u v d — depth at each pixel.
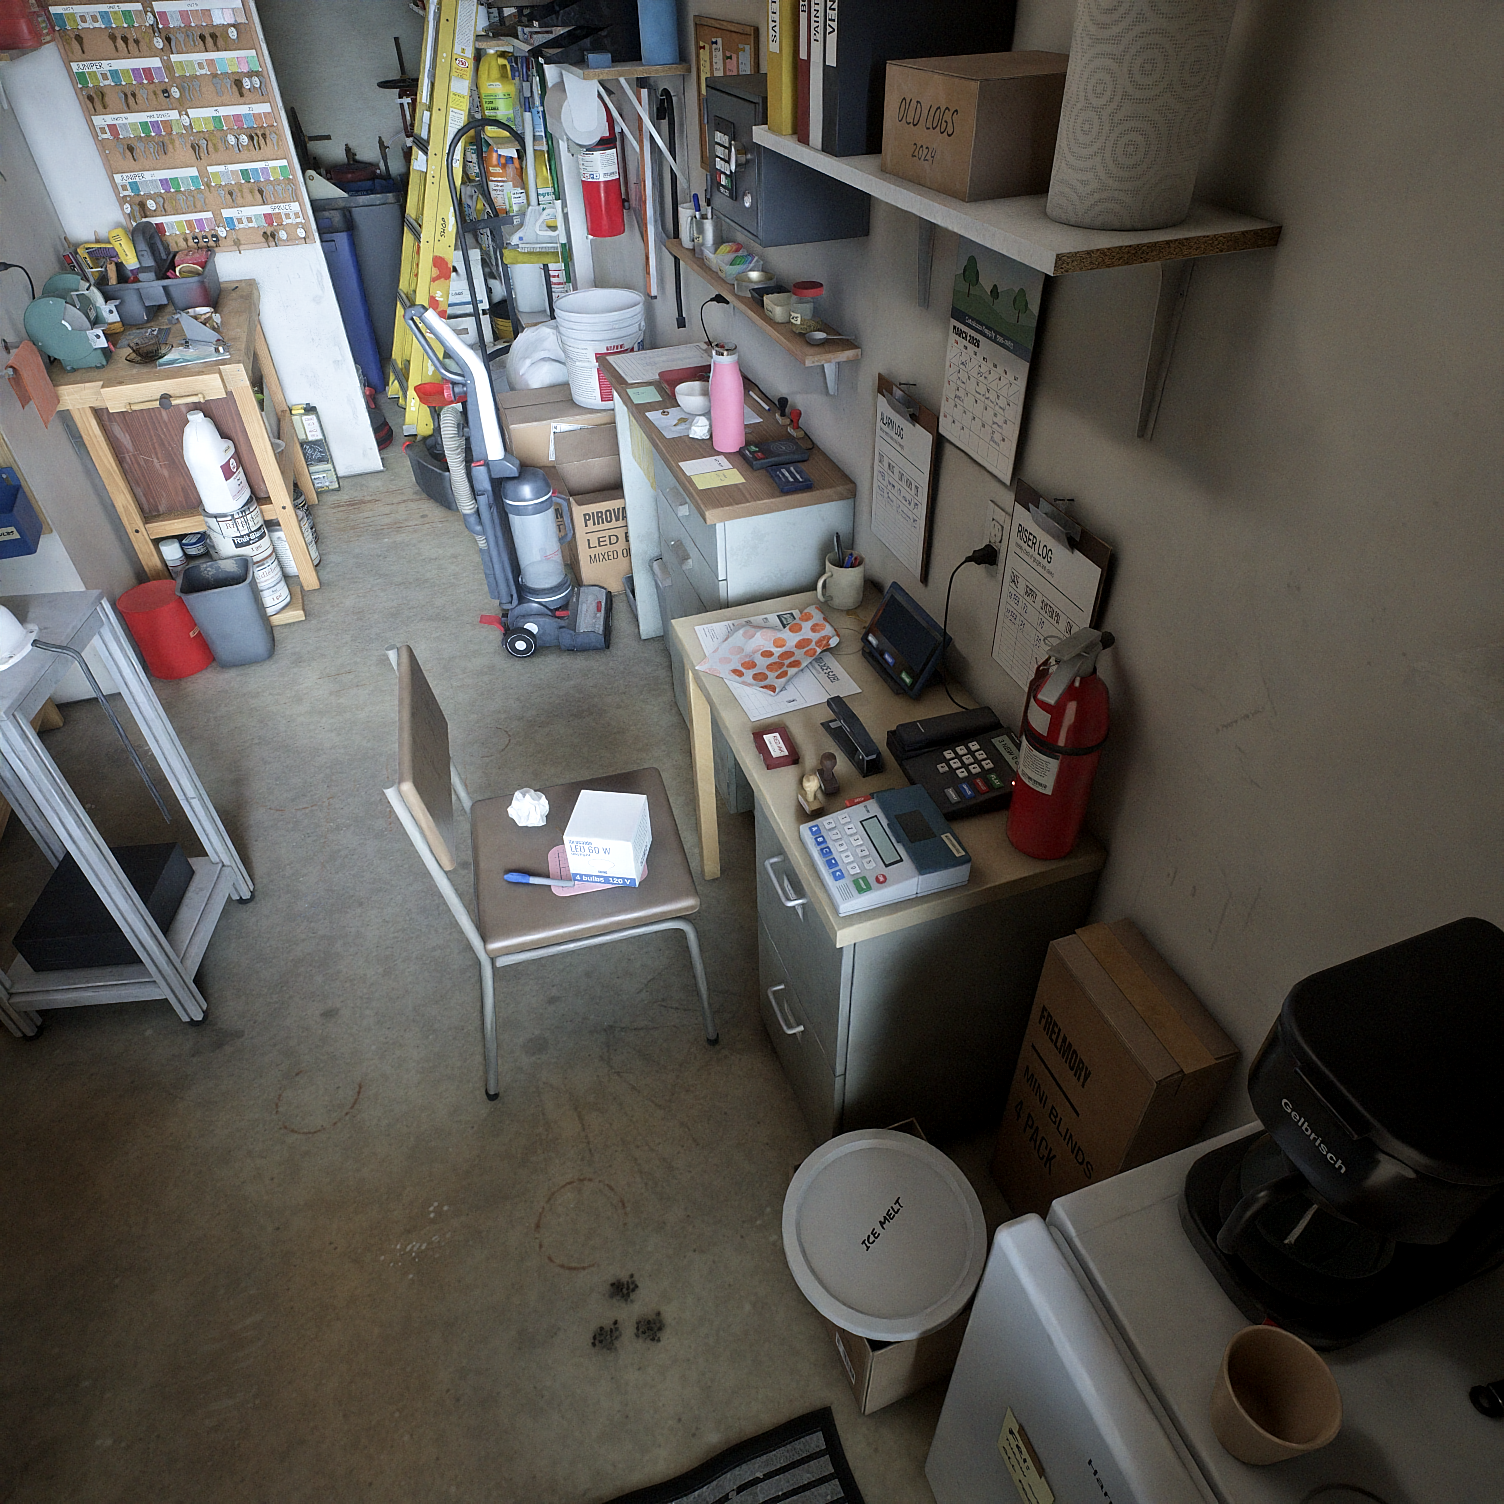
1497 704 0.658
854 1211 1.531
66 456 2.969
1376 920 1.026
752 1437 1.531
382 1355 1.637
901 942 1.435
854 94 1.226
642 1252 1.754
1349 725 1.002
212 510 3.111
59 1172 1.894
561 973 2.228
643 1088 2.002
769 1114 1.952
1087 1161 1.465
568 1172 1.870
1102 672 1.381
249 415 3.154
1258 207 0.963
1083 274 1.227
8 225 2.952
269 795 2.715
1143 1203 0.965
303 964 2.265
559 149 3.833
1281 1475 0.795
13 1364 1.639
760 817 1.690
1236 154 0.973
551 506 3.007
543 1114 1.963
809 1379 1.595
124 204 3.477
